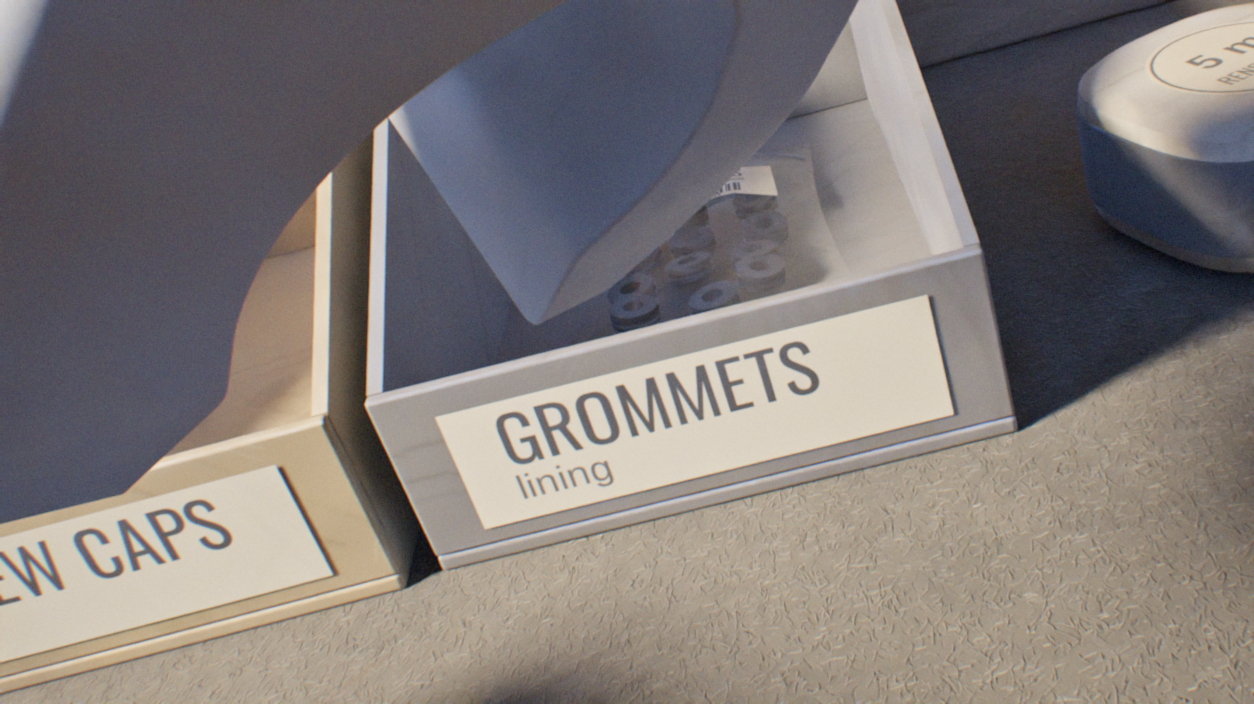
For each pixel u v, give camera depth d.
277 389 0.318
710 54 0.117
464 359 0.278
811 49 0.125
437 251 0.279
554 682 0.208
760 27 0.114
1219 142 0.246
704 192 0.146
